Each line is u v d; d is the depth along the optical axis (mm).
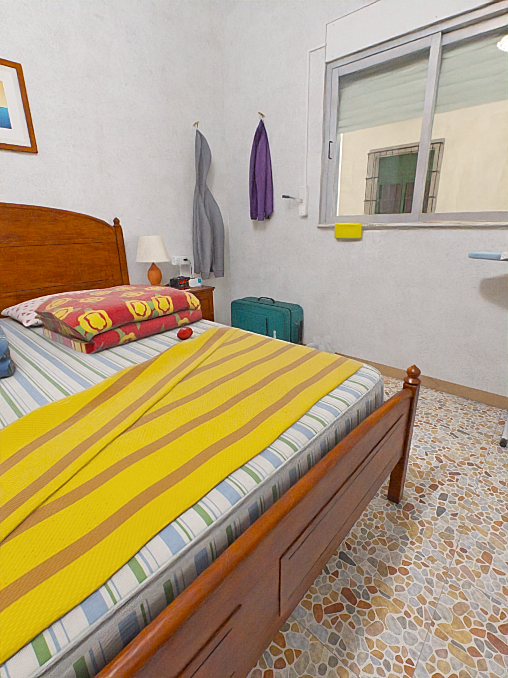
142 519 517
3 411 839
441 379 2047
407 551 1047
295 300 2661
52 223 1891
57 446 688
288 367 1073
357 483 828
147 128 2239
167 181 2429
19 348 1290
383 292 2160
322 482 669
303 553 659
